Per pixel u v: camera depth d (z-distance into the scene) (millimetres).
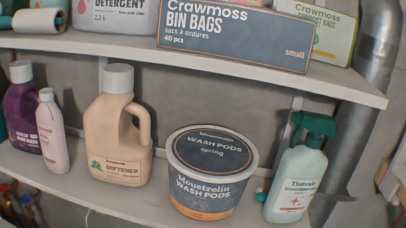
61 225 1052
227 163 480
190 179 454
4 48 702
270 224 512
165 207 532
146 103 690
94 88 700
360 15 489
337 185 566
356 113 492
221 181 437
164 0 325
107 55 360
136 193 558
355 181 676
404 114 558
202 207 482
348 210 726
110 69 483
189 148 510
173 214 517
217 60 336
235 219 521
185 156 485
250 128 666
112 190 554
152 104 688
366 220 733
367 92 315
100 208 508
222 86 633
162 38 348
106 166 547
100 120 501
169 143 516
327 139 638
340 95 321
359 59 467
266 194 577
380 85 447
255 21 312
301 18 297
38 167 572
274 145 674
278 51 322
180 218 510
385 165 605
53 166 555
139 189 570
